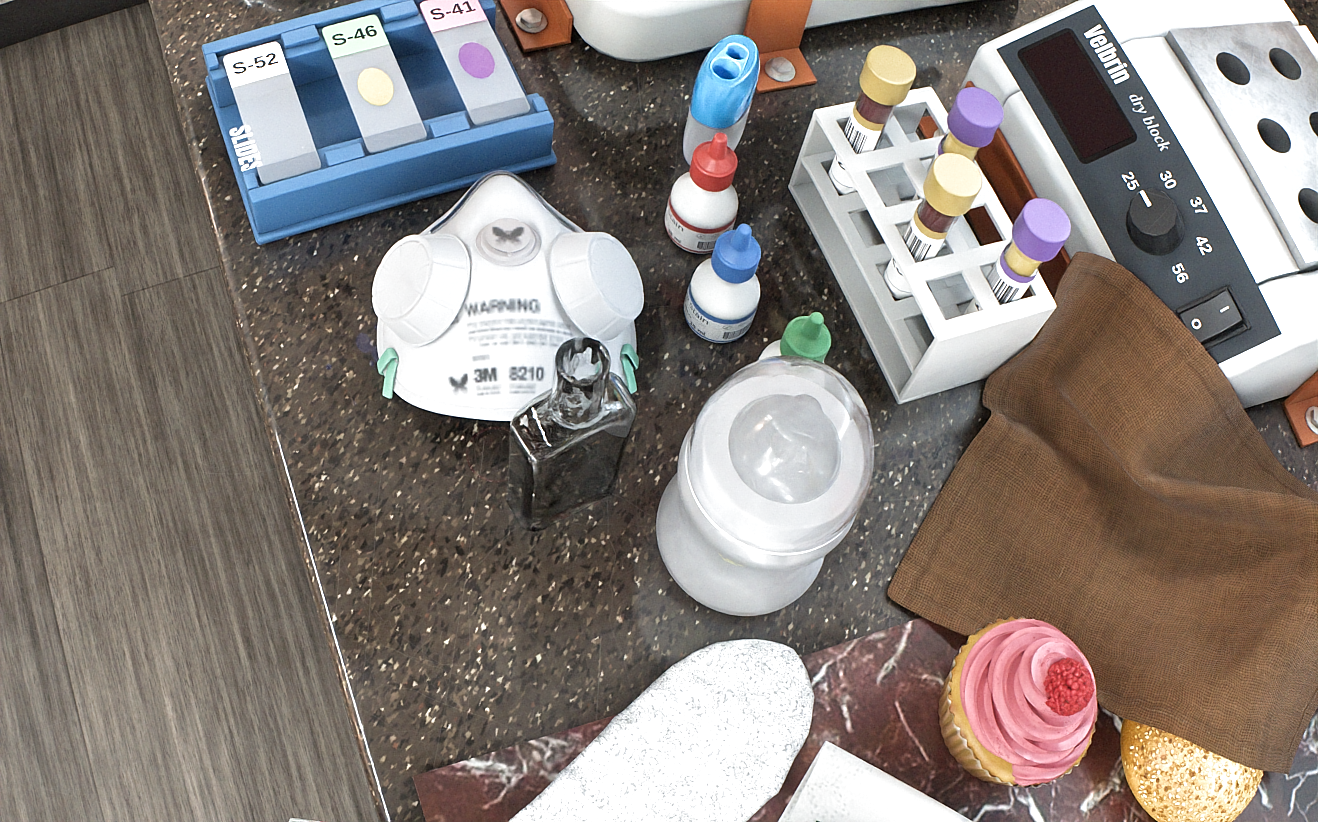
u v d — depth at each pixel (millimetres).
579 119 616
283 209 584
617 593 557
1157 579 541
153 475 1547
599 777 520
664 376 581
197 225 1630
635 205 603
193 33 638
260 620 1499
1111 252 533
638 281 556
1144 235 511
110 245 1628
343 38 595
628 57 609
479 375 544
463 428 577
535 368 541
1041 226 473
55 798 1456
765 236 597
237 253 603
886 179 572
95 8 1710
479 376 544
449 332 545
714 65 550
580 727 540
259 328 593
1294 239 493
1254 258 498
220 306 1599
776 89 617
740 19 595
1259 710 488
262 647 1491
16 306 1611
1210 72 516
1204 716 493
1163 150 520
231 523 1528
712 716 532
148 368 1582
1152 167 523
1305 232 494
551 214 563
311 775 1454
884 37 628
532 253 540
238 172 607
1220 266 506
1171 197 518
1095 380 541
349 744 1461
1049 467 555
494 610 557
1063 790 526
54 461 1556
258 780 1455
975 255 525
